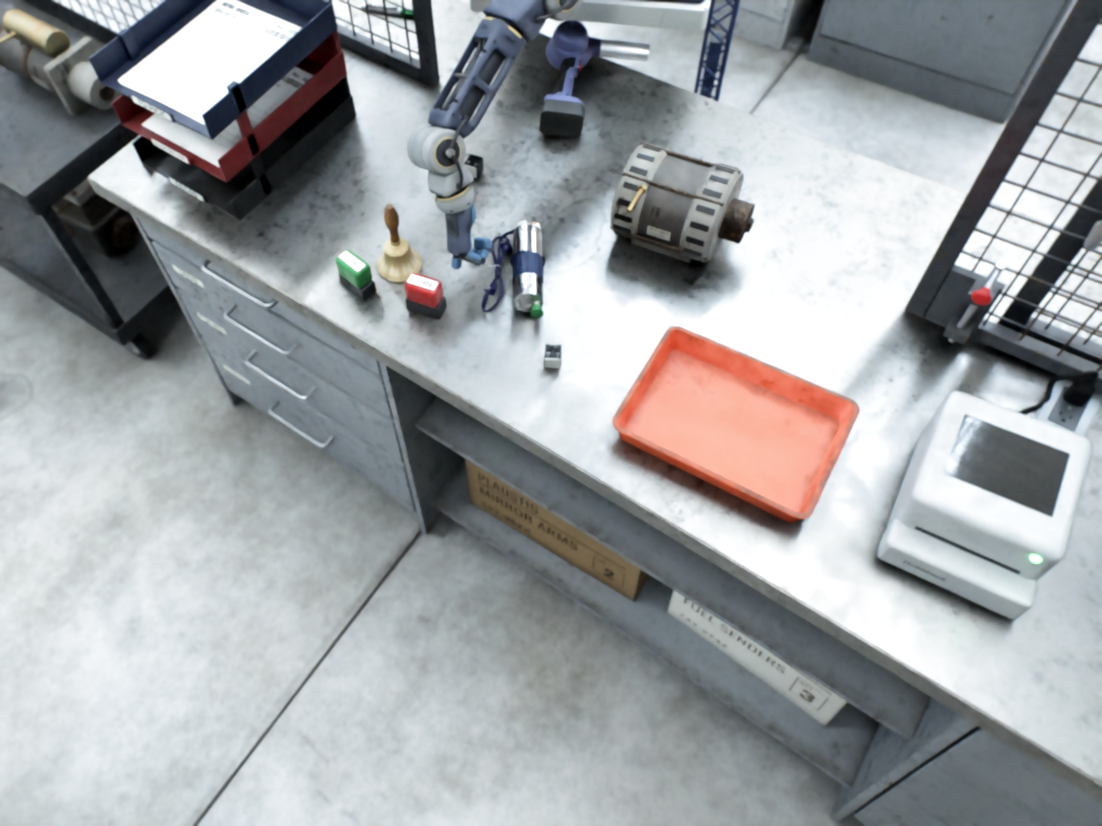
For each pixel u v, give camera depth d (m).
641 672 2.221
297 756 2.179
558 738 2.156
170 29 1.831
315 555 2.439
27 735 2.258
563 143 1.881
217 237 1.809
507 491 2.154
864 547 1.380
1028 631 1.305
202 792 2.156
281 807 2.125
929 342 1.562
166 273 2.216
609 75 1.980
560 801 2.088
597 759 2.128
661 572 1.817
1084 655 1.286
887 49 3.126
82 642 2.366
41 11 2.638
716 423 1.503
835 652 1.718
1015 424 1.319
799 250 1.686
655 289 1.662
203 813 2.137
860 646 1.328
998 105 3.050
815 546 1.385
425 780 2.130
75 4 3.819
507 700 2.208
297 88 1.867
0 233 2.915
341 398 2.090
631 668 2.227
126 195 1.889
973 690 1.269
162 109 1.682
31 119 2.398
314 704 2.237
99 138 2.251
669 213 1.594
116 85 1.750
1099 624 1.306
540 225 1.766
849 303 1.616
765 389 1.530
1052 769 1.250
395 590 2.371
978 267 1.637
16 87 2.470
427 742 2.172
